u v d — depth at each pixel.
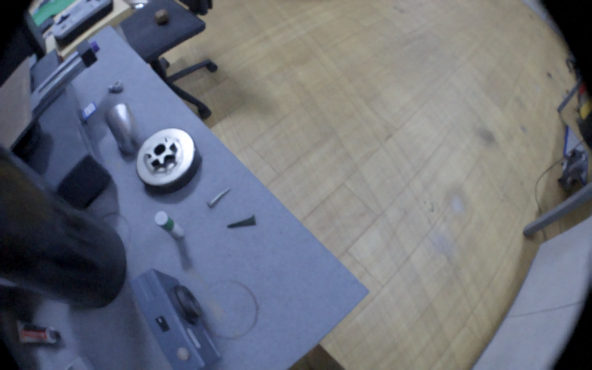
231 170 0.336
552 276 0.662
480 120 1.281
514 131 1.260
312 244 0.301
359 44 1.486
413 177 1.156
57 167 0.261
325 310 0.274
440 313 0.934
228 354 0.257
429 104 1.311
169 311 0.217
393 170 1.169
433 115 1.284
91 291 0.230
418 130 1.248
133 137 0.334
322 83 1.358
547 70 1.560
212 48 1.495
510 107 1.332
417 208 1.102
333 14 1.616
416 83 1.368
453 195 1.119
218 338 0.264
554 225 1.032
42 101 0.298
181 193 0.326
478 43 1.578
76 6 0.503
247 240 0.304
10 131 0.226
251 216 0.307
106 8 0.508
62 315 0.263
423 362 0.863
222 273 0.291
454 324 0.910
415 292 0.974
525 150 1.211
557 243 0.753
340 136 1.235
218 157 0.343
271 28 1.553
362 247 1.050
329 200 1.124
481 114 1.298
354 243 1.057
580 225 0.626
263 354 0.258
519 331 0.650
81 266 0.209
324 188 1.144
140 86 0.400
